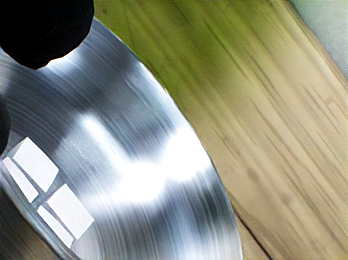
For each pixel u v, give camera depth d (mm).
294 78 399
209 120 421
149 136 316
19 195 208
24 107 304
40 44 111
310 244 423
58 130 312
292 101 403
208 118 421
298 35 393
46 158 290
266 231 429
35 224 208
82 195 311
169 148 313
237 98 413
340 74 400
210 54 410
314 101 399
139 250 303
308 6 410
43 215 271
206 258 291
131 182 316
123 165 318
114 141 318
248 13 397
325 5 407
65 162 312
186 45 413
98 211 310
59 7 108
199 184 307
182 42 413
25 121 305
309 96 400
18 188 209
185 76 418
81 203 310
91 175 314
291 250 428
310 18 411
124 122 317
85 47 304
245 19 399
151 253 302
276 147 413
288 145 411
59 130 312
